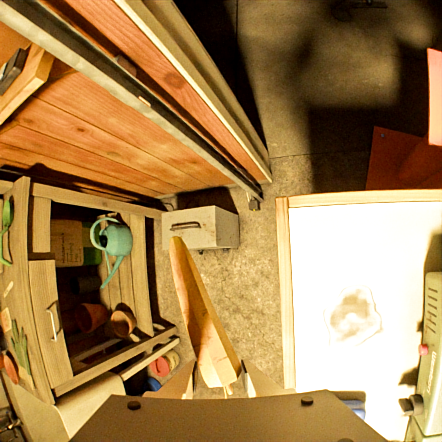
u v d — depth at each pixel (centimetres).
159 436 6.5
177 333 136.0
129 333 107.6
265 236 123.4
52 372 54.6
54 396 53.8
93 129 50.0
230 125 62.3
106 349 131.6
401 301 32.3
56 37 16.3
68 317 109.9
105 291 120.3
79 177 80.1
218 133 65.2
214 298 130.1
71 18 17.8
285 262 35.7
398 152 106.9
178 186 115.0
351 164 113.5
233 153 81.2
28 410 64.7
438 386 24.0
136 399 8.9
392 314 32.6
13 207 49.7
